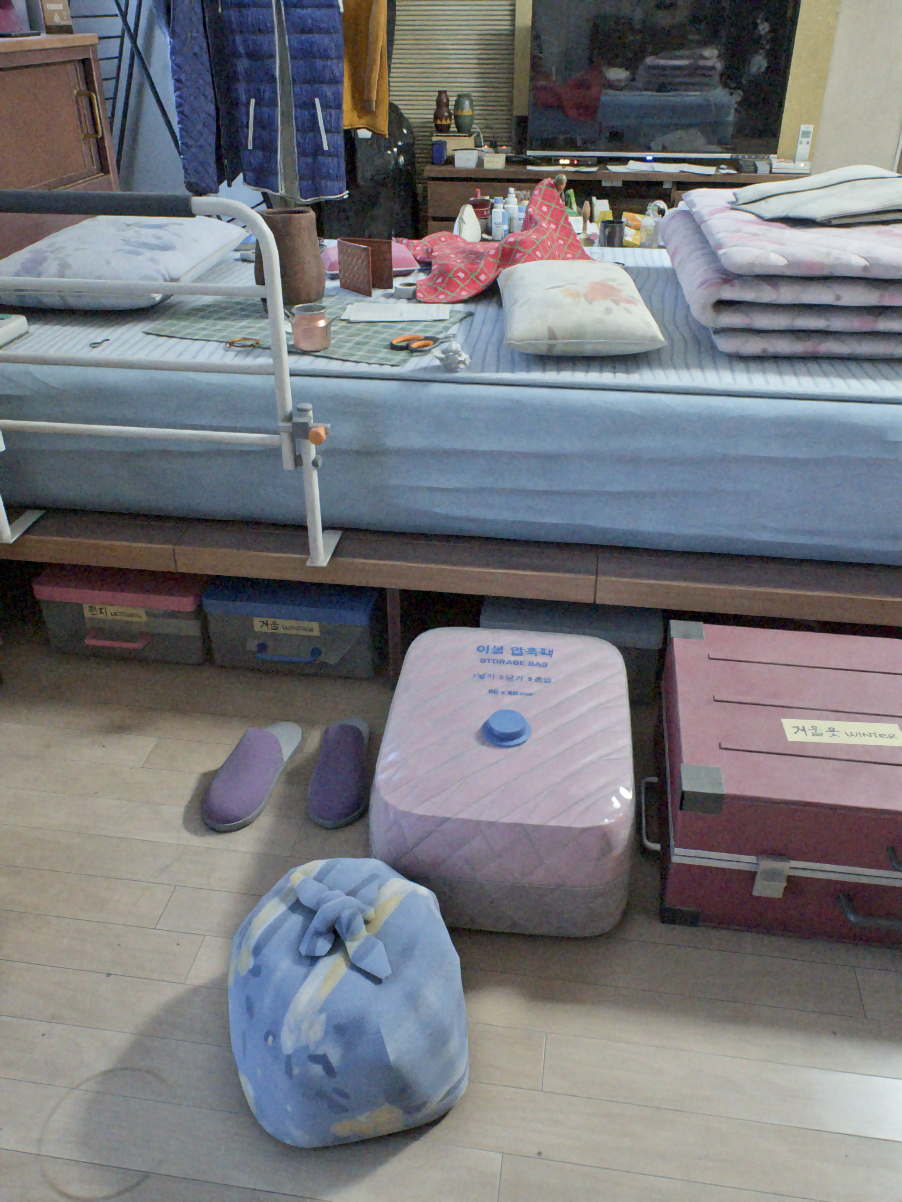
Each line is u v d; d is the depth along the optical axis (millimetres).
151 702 1709
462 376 1528
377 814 1244
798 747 1240
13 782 1535
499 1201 998
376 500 1619
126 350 1650
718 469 1505
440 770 1246
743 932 1283
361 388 1541
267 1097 1024
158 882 1360
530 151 4232
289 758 1565
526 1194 1003
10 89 2036
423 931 1062
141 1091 1100
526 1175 1020
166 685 1751
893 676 1368
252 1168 1027
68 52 2189
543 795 1213
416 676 1432
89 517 1721
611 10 3920
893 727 1272
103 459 1658
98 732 1639
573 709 1352
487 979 1224
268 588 1745
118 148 4214
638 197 4478
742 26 3881
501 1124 1066
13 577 2081
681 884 1256
